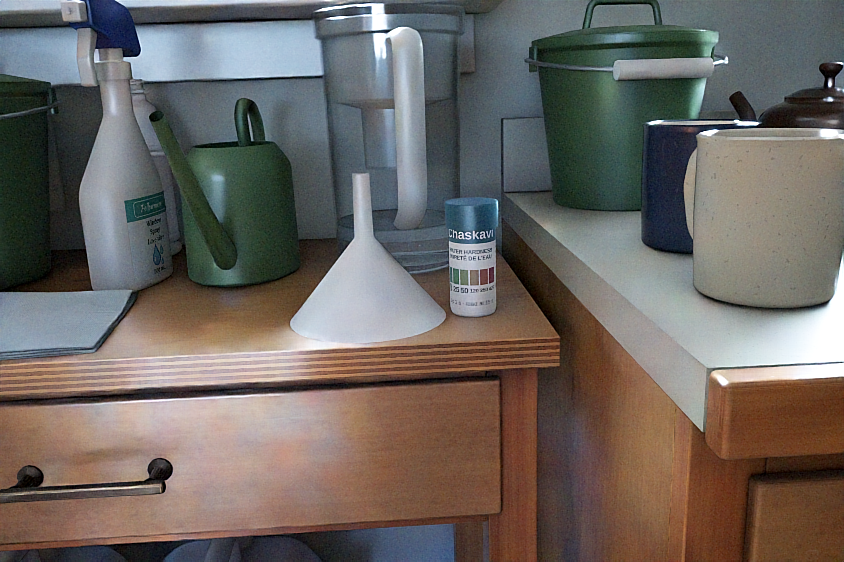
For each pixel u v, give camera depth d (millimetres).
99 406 546
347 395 555
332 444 564
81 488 529
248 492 570
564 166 776
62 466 557
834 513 364
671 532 393
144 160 714
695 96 737
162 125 542
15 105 705
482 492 581
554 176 801
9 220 722
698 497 371
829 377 324
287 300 659
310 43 865
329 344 540
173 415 551
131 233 693
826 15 903
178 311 637
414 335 553
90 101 881
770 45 908
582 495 583
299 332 567
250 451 562
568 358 609
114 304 642
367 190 572
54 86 866
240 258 702
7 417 545
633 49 697
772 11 898
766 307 420
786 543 367
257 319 606
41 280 765
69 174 900
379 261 573
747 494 372
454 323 578
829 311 413
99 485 532
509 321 578
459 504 583
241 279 706
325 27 691
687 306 432
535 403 576
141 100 820
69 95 878
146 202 709
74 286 735
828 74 752
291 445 563
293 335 563
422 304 577
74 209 911
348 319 551
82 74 662
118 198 680
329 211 929
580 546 598
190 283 731
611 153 737
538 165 909
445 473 576
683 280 488
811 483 360
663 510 403
